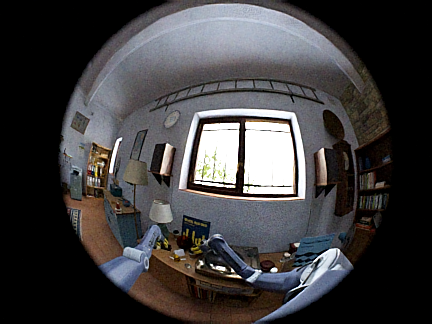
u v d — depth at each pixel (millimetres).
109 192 874
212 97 1207
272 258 489
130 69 635
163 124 1234
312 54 398
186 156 1082
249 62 954
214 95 1213
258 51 732
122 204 823
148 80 1098
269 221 704
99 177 1165
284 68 886
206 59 940
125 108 1659
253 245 658
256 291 204
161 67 918
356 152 520
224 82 1275
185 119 1185
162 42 448
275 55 718
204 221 802
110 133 1700
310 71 706
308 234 550
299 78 946
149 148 1211
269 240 644
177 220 853
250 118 1170
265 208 746
